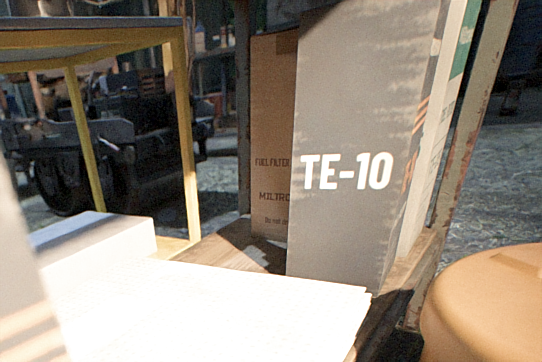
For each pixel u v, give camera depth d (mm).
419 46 477
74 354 552
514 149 2469
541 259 449
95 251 1000
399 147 542
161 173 2158
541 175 1971
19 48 661
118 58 5203
